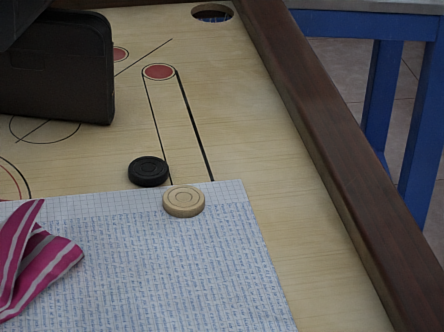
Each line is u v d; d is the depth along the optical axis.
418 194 1.154
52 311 0.540
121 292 0.556
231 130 0.710
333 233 0.611
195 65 0.793
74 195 0.635
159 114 0.726
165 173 0.647
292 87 0.732
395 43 1.315
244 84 0.769
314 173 0.667
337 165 0.644
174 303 0.550
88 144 0.688
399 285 0.543
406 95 1.984
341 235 0.609
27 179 0.648
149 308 0.545
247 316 0.543
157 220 0.615
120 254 0.585
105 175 0.656
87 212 0.619
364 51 2.146
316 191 0.649
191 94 0.753
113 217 0.616
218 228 0.611
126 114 0.724
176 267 0.577
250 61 0.803
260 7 0.854
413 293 0.537
